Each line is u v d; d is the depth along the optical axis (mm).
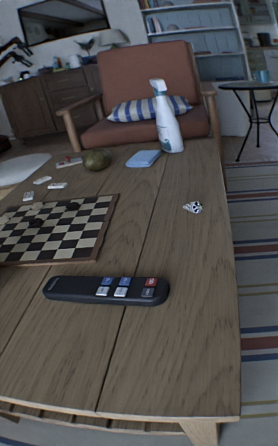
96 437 546
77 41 3038
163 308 407
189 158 910
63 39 3029
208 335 352
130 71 1740
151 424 468
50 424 587
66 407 276
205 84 1581
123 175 864
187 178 780
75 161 1034
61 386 305
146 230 592
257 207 1396
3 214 744
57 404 280
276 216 1304
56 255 548
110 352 349
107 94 1806
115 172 895
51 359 345
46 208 734
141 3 2496
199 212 614
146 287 424
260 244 1150
